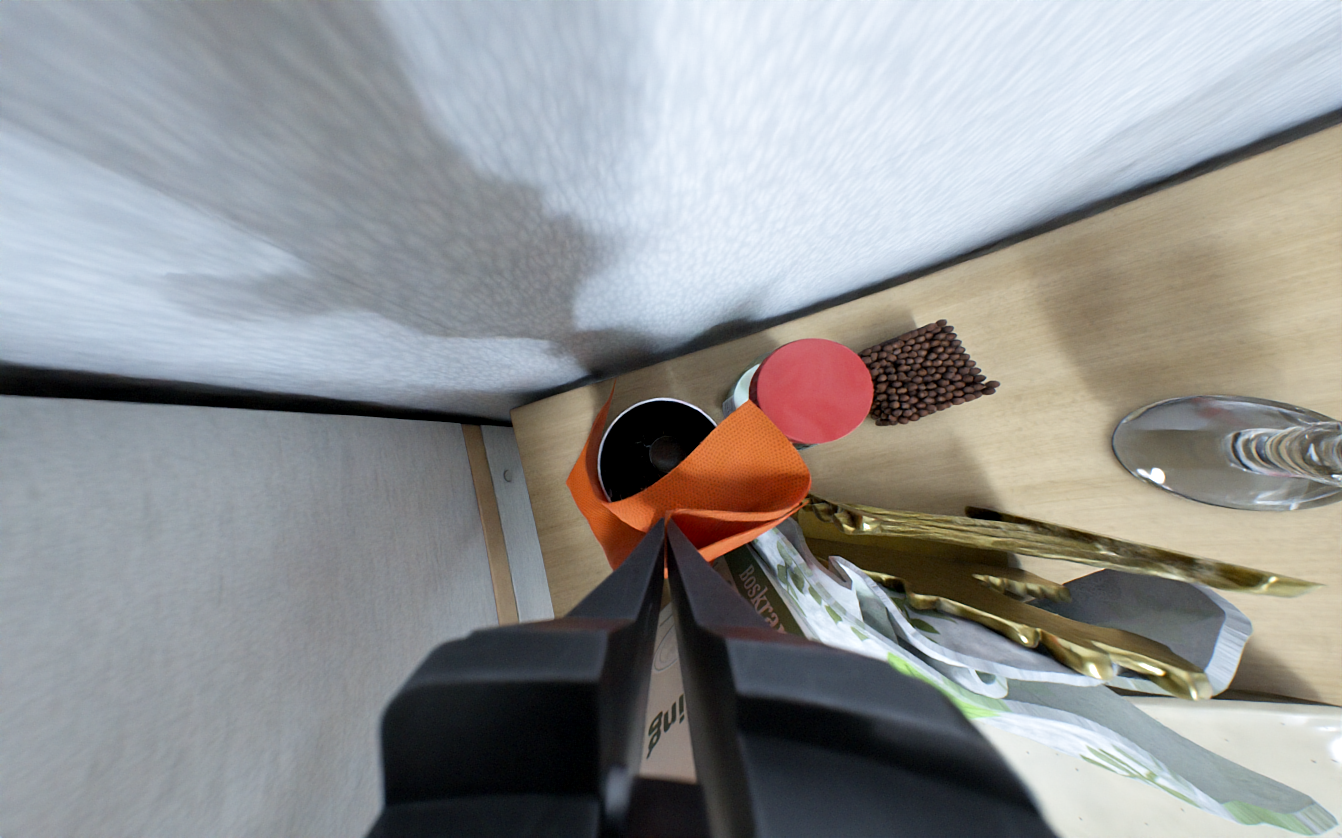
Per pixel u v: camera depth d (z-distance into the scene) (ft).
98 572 0.381
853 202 0.453
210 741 0.415
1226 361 0.714
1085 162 0.599
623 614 0.206
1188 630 0.520
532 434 0.855
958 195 0.542
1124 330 0.731
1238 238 0.732
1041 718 0.490
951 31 0.292
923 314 0.770
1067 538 0.581
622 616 0.204
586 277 0.428
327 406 0.634
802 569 0.567
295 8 0.185
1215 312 0.723
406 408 0.753
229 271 0.311
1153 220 0.747
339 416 0.588
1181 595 0.546
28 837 0.352
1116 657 0.462
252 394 0.530
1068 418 0.723
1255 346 0.713
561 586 0.807
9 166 0.239
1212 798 0.517
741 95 0.265
